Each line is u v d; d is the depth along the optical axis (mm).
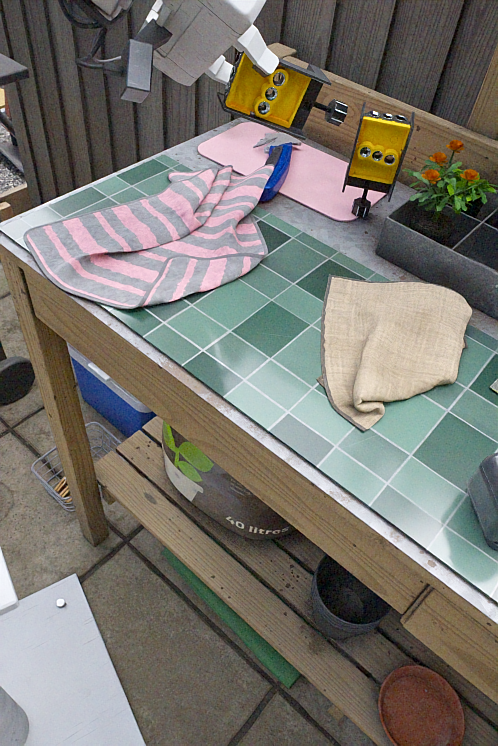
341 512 502
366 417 549
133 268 667
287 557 1098
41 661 1152
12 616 1203
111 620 1227
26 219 715
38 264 659
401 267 717
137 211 742
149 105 1236
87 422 1558
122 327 611
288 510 593
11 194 2019
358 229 767
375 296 652
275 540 1124
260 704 1150
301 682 1178
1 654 1154
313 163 867
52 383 888
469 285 667
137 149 1345
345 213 784
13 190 2028
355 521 495
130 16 1139
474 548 471
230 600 1036
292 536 1127
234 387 564
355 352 607
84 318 674
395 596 542
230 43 522
